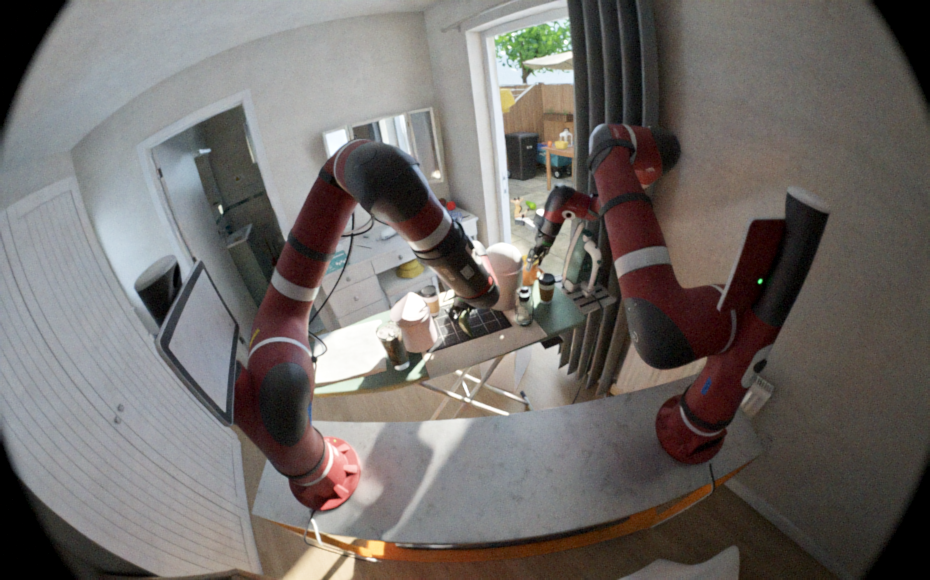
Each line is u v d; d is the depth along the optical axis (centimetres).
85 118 46.1
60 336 31.1
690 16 52.1
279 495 53.8
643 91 72.4
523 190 490.1
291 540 103.9
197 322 31.6
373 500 54.9
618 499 48.6
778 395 71.3
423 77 193.8
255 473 136.2
